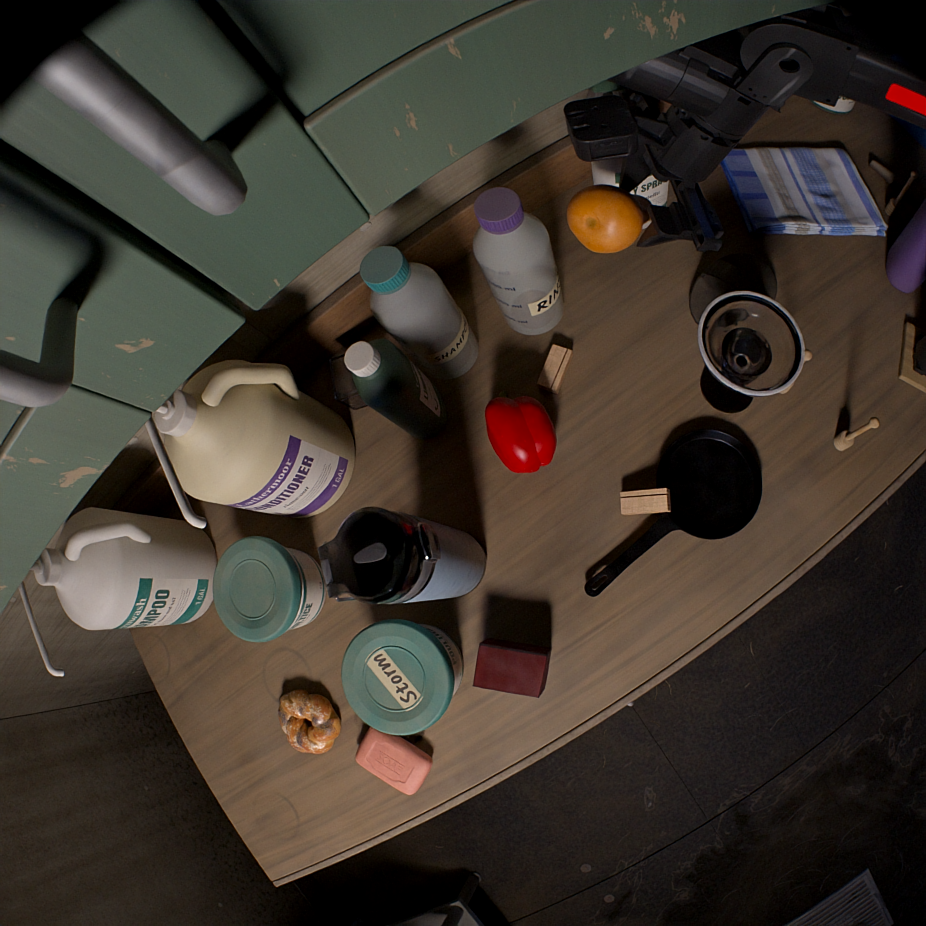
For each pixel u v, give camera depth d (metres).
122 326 0.150
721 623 0.606
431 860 1.547
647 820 1.415
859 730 1.288
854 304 0.587
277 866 0.710
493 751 0.654
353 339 0.743
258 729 0.731
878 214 0.557
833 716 1.315
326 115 0.128
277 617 0.624
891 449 0.566
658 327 0.649
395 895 1.562
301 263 0.180
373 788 0.685
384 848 1.584
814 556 0.586
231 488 0.534
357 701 0.592
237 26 0.088
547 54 0.142
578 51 0.145
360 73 0.124
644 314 0.654
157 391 0.188
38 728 1.087
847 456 0.582
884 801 1.235
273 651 0.733
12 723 1.013
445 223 0.630
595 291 0.671
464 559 0.570
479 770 0.656
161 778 1.389
